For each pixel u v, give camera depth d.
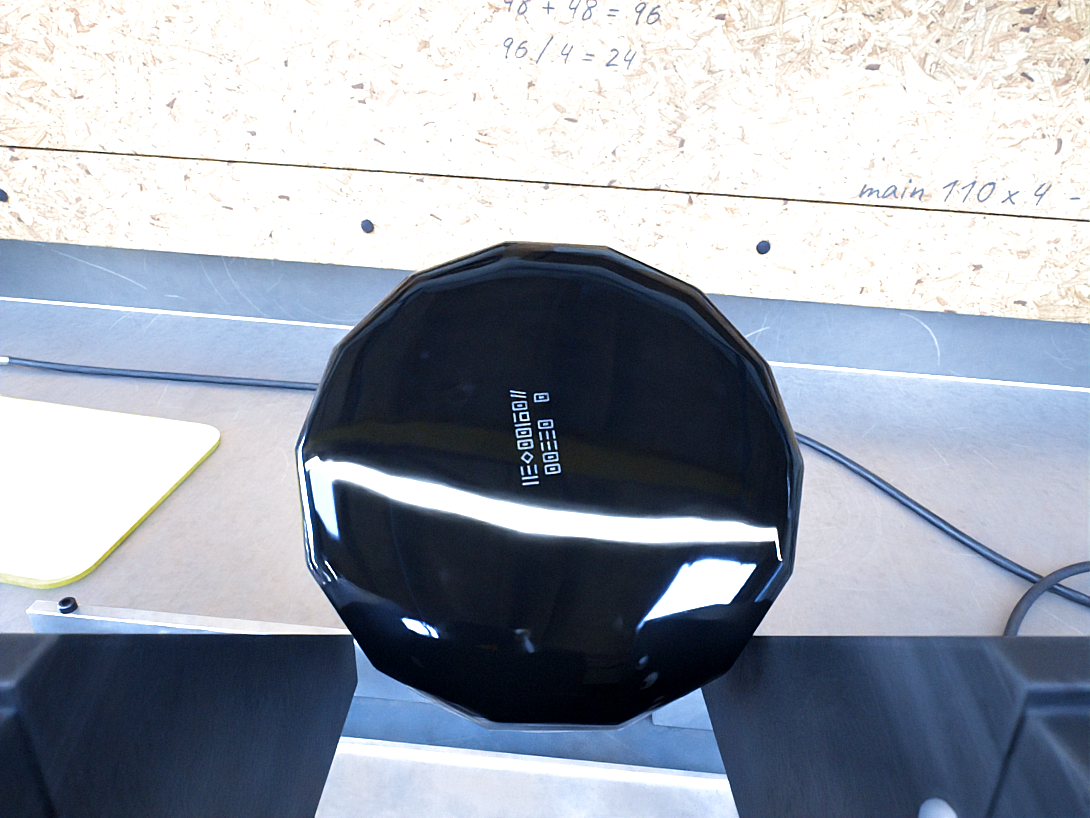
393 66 0.492
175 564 0.372
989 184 0.489
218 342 0.582
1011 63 0.453
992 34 0.446
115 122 0.531
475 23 0.474
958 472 0.470
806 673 0.086
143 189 0.555
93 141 0.540
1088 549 0.411
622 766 0.263
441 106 0.502
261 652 0.089
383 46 0.486
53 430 0.463
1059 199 0.490
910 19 0.447
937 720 0.058
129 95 0.520
